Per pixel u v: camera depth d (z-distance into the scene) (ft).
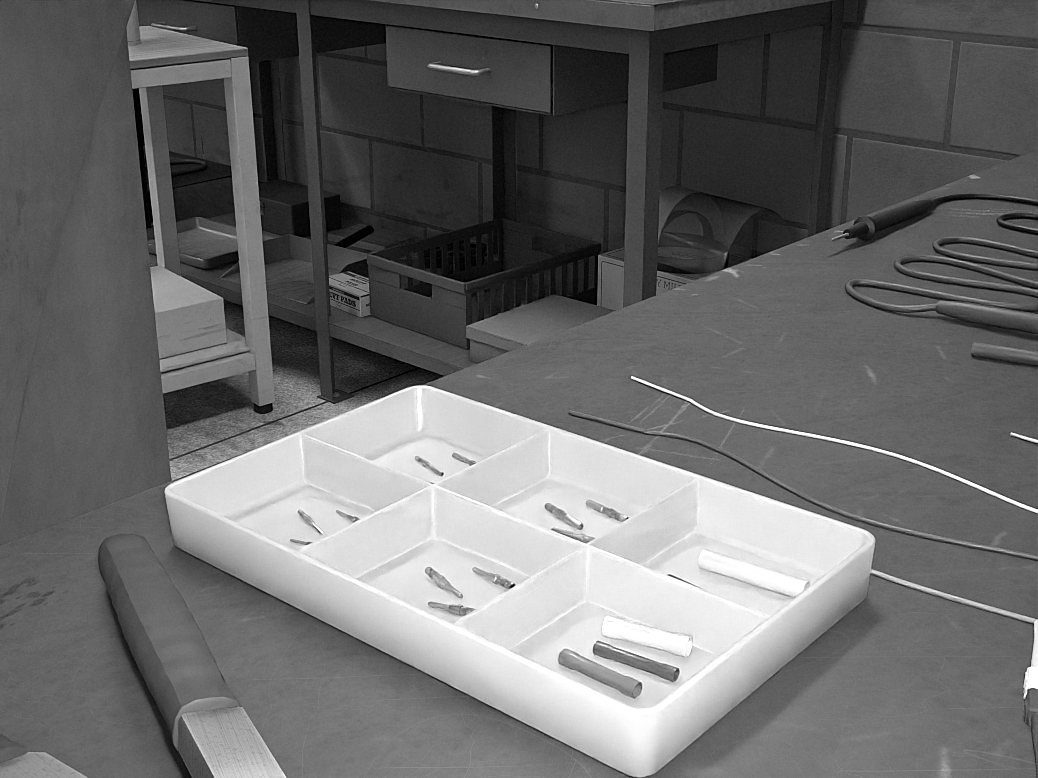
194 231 11.801
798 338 2.153
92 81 2.730
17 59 2.448
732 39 7.641
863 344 2.126
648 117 7.237
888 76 8.481
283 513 1.590
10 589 1.448
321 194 9.424
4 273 2.446
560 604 1.372
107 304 2.982
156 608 1.255
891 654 1.326
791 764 1.171
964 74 8.150
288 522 1.570
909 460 1.729
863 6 8.469
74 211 2.812
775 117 9.103
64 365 2.808
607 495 1.620
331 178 12.400
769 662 1.268
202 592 1.441
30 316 2.544
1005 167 3.234
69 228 2.795
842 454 1.752
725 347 2.117
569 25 7.424
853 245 2.633
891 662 1.314
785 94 9.003
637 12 6.962
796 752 1.186
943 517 1.590
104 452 3.009
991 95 8.075
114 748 1.196
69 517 2.866
